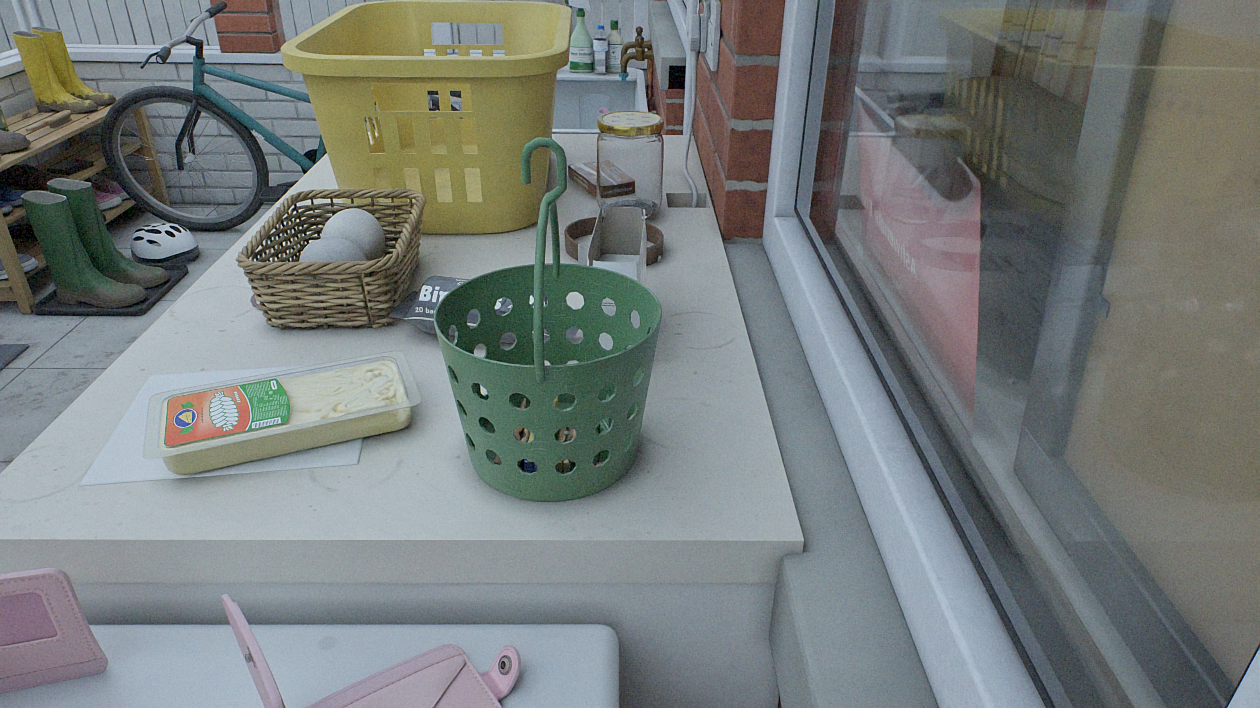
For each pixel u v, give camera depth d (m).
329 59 0.922
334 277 0.800
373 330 0.846
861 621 0.544
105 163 3.270
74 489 0.626
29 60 3.120
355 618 0.626
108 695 0.543
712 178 1.216
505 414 0.576
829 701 0.491
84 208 2.836
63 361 2.543
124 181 3.298
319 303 0.820
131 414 0.711
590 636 0.591
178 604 0.616
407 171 1.270
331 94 0.962
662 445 0.686
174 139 3.575
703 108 1.334
